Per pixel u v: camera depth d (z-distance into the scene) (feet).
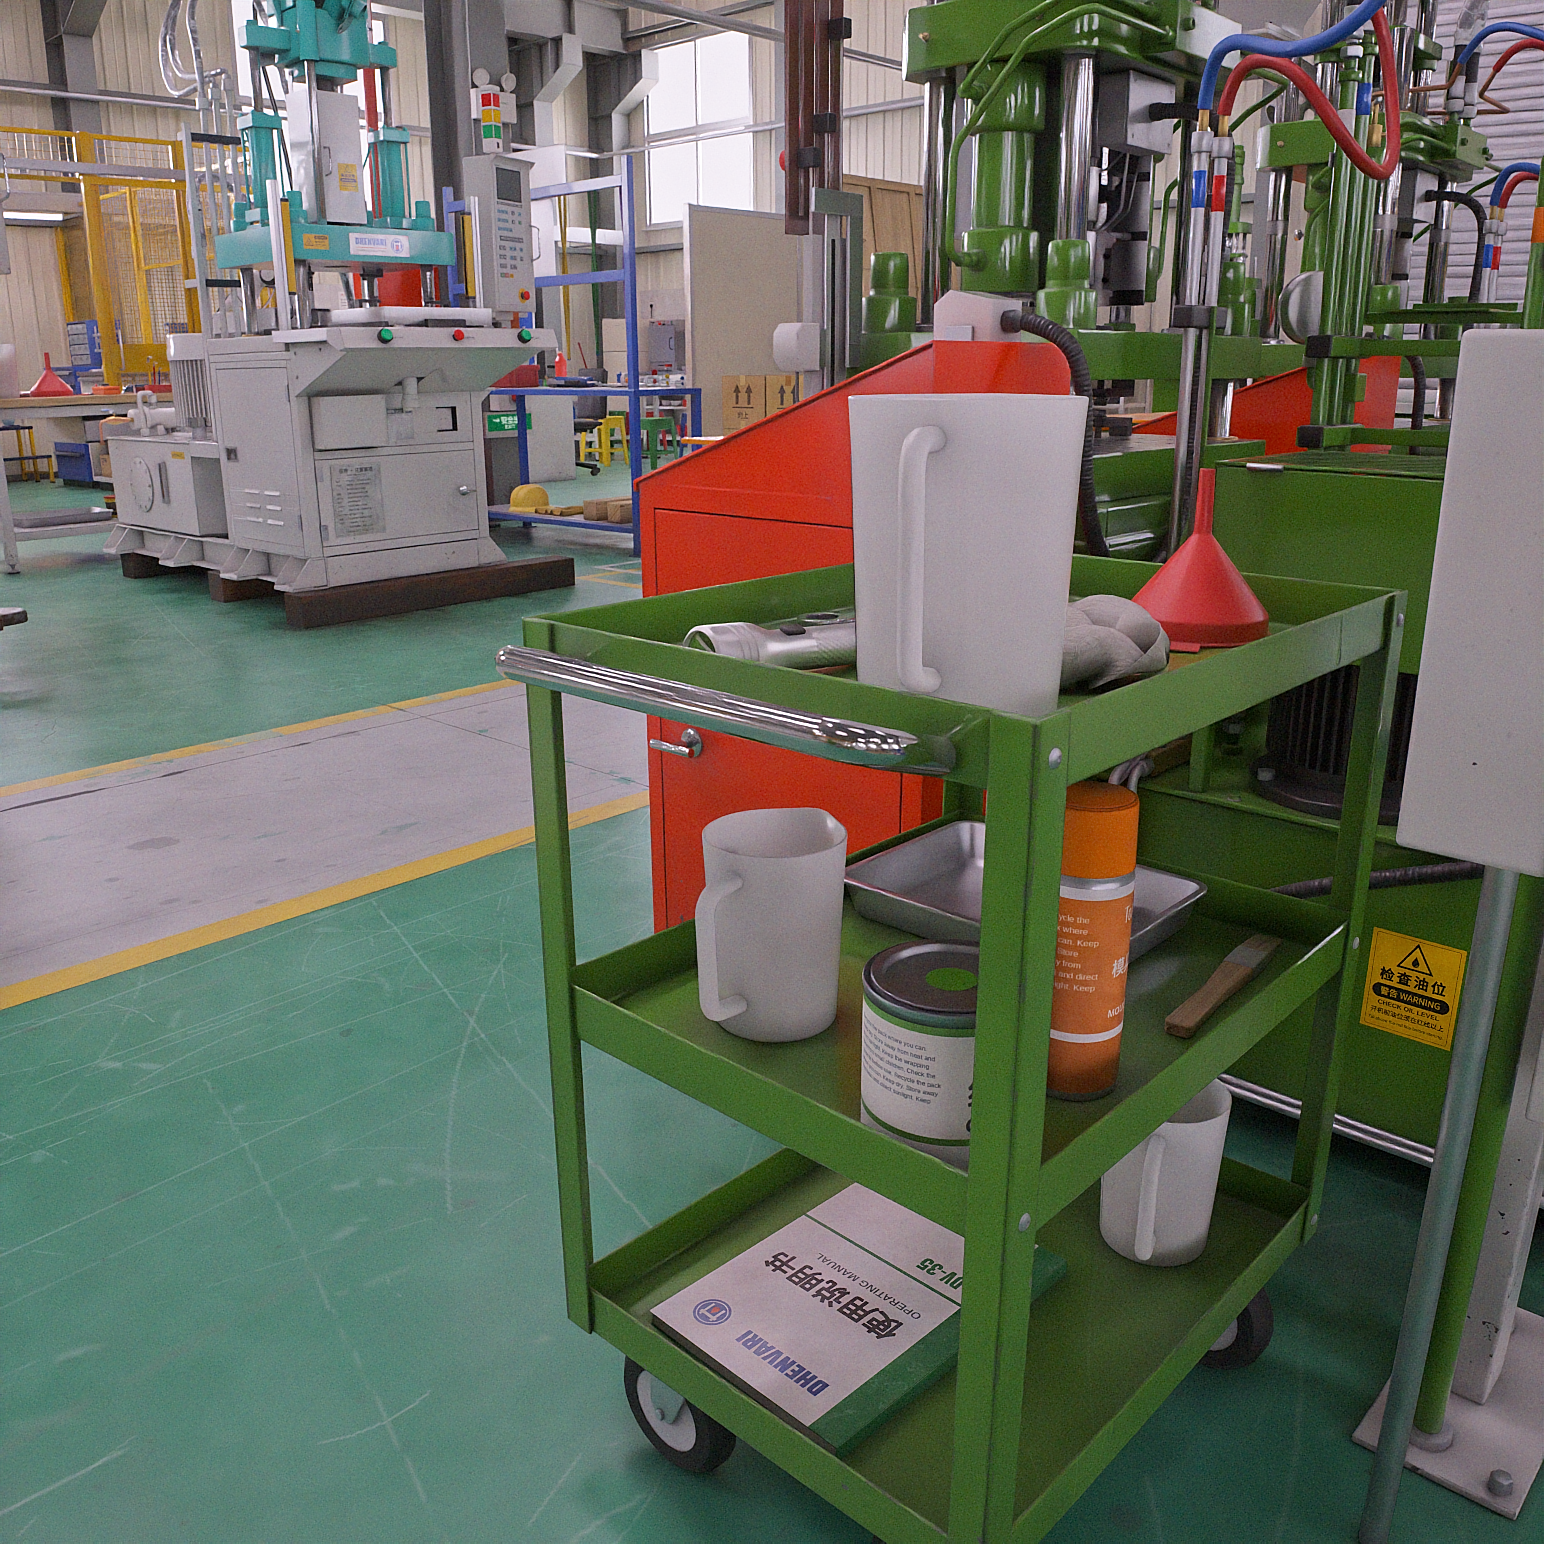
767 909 3.097
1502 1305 3.706
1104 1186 3.844
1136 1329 3.518
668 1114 5.486
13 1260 4.541
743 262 31.252
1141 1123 2.787
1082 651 2.785
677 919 5.977
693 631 2.834
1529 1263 4.477
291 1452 3.734
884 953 2.758
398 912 7.532
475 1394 3.964
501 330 15.585
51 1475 3.628
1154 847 5.330
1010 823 2.203
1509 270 31.418
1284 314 6.081
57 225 37.923
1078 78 5.213
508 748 10.751
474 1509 3.548
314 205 15.896
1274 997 3.242
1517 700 2.452
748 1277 3.676
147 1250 4.610
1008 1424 2.583
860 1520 2.925
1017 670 2.426
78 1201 4.881
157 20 39.159
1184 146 6.036
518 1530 3.482
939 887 4.160
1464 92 7.995
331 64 15.584
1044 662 2.461
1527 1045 3.509
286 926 7.344
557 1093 3.368
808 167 5.571
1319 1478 3.613
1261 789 5.076
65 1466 3.661
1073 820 2.772
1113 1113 2.669
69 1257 4.564
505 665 2.676
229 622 16.223
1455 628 2.502
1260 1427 3.803
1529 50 30.103
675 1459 3.654
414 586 16.757
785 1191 4.142
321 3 15.542
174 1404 3.904
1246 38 4.321
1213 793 5.113
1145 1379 3.165
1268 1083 5.203
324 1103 5.566
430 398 16.660
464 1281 4.470
